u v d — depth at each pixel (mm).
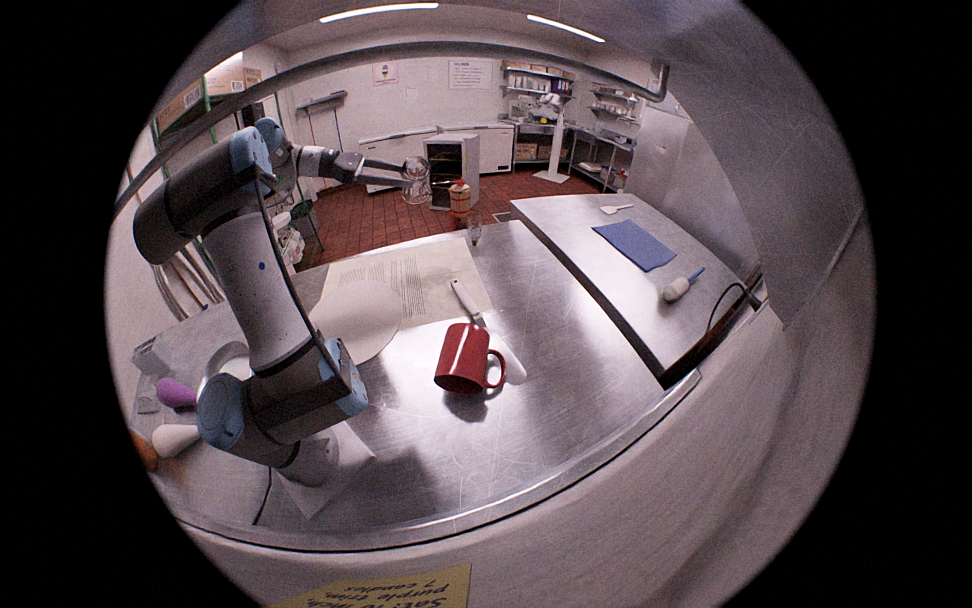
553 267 631
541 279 595
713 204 790
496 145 3258
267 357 146
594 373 419
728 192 690
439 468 299
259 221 144
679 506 52
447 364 343
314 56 1628
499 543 115
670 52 101
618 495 109
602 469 217
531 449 325
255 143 115
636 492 96
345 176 343
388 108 2777
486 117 3471
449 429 345
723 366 233
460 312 513
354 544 142
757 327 212
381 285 556
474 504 236
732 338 377
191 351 337
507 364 430
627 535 56
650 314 525
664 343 464
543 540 94
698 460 77
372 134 2832
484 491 278
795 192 71
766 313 214
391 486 270
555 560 63
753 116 79
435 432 339
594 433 339
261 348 146
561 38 2374
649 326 499
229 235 116
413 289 555
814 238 64
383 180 382
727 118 104
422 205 2824
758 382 87
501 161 3487
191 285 642
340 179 345
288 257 1496
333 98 2248
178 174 64
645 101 2503
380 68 2249
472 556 101
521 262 639
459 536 168
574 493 178
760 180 101
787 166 70
